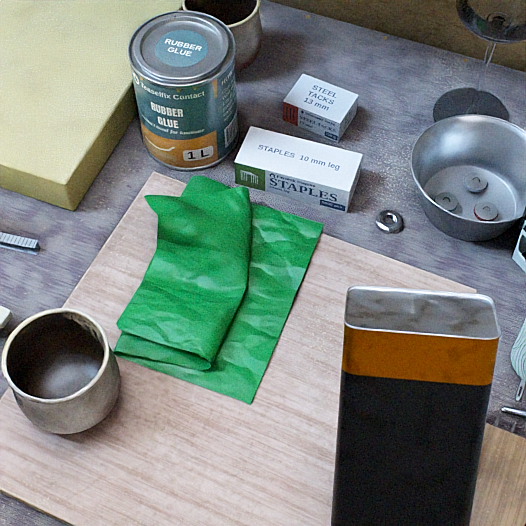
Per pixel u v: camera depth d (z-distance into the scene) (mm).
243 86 1011
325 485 734
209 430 761
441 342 590
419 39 1064
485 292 857
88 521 717
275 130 973
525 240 861
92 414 723
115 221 904
